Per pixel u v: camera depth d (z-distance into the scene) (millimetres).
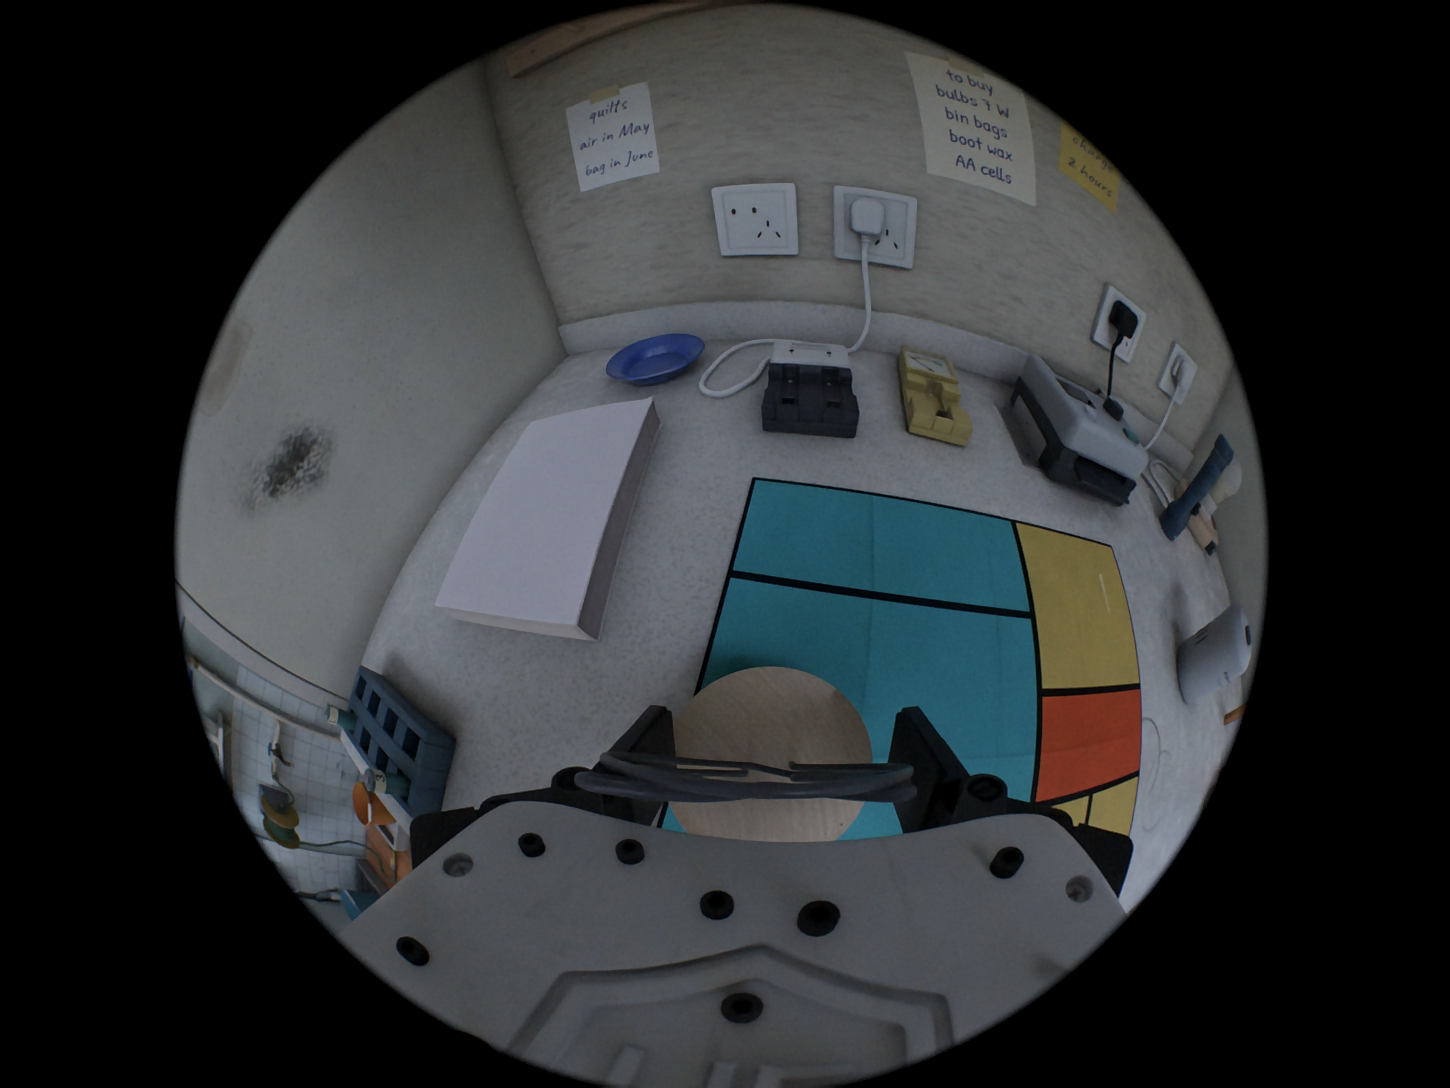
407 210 98
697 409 284
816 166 169
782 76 77
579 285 330
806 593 178
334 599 158
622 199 227
